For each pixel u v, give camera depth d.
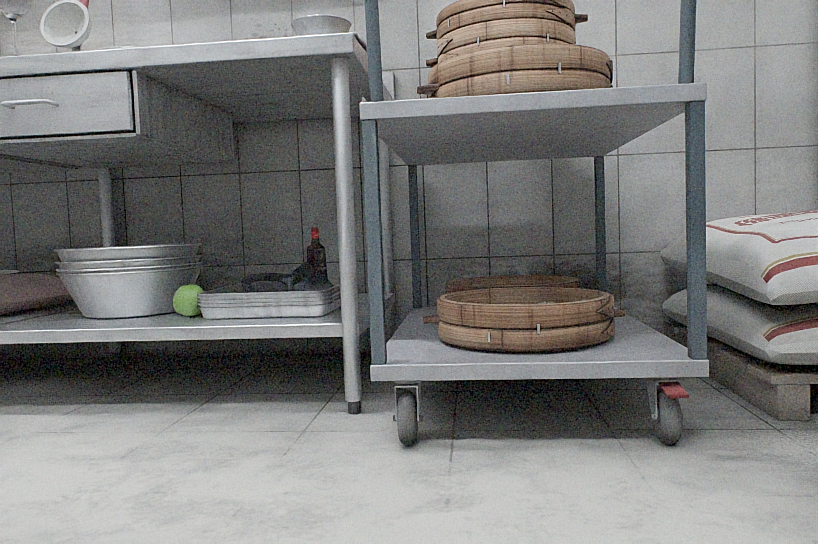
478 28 1.523
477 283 1.861
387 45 2.005
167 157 1.765
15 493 1.013
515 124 1.226
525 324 1.164
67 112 1.378
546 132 1.349
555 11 1.521
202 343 2.131
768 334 1.264
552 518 0.857
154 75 1.423
